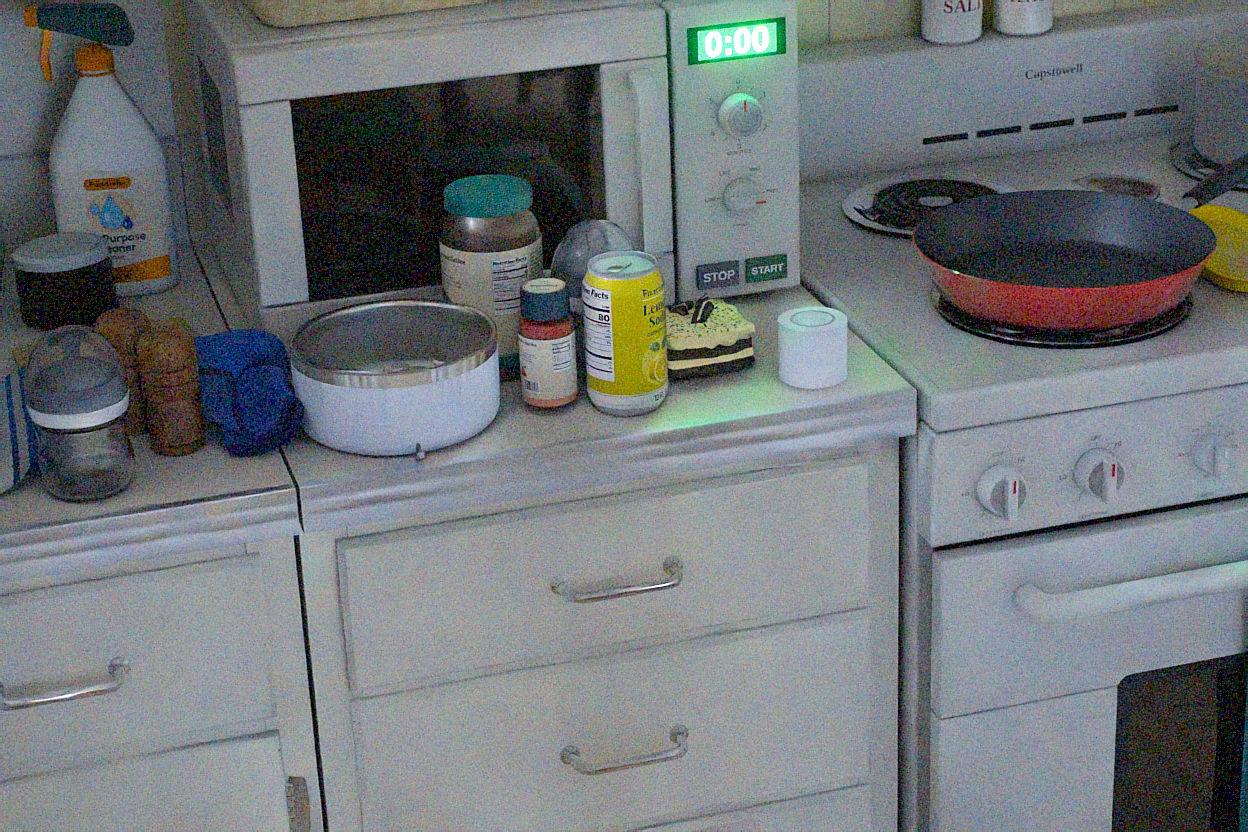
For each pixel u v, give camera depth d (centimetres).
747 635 207.2
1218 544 210.2
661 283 194.4
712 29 207.0
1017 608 206.6
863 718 213.4
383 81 200.5
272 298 204.7
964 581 204.0
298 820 202.0
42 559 183.4
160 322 217.3
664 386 197.6
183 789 196.6
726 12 206.9
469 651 199.5
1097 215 224.8
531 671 202.6
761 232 215.5
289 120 199.4
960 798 212.4
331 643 196.9
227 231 220.0
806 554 205.4
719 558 203.1
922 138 253.0
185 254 237.7
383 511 190.0
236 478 189.4
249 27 204.5
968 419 199.3
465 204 199.2
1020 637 207.8
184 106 237.7
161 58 235.9
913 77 250.1
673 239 214.7
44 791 193.1
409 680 199.4
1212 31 258.1
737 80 209.5
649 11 205.1
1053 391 200.7
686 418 196.5
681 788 210.6
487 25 202.7
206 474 190.3
